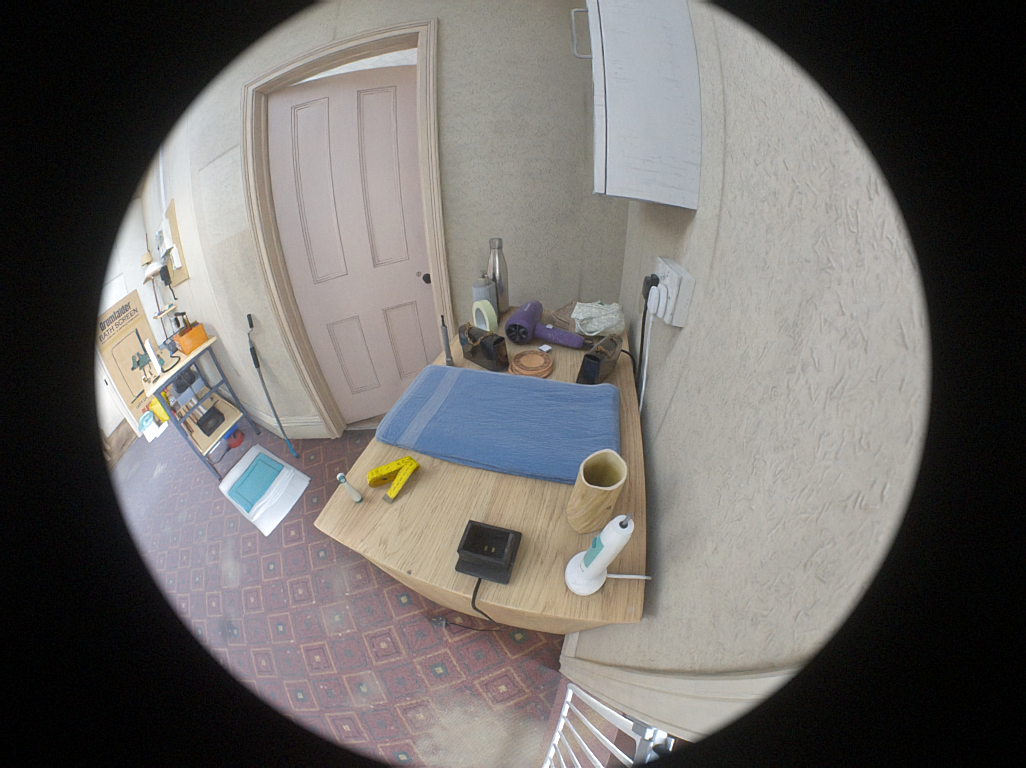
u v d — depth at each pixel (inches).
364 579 33.61
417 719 14.70
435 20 17.30
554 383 23.89
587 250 45.29
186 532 26.97
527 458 17.66
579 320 32.63
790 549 3.87
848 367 3.35
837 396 3.68
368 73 26.36
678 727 2.45
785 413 5.86
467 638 27.44
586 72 26.36
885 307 2.03
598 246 45.06
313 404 53.10
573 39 9.18
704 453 11.20
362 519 14.23
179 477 38.28
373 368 60.27
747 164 6.85
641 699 5.48
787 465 5.25
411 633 27.14
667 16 5.28
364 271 48.68
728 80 5.43
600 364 22.40
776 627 2.74
